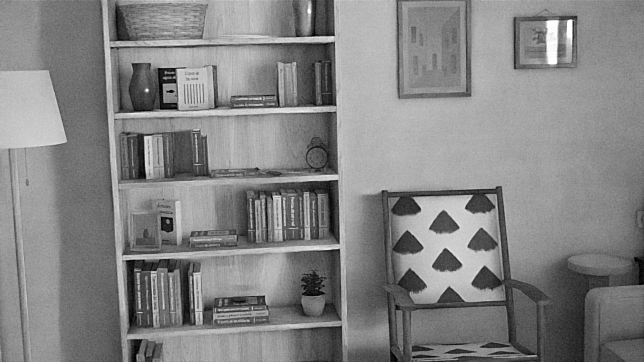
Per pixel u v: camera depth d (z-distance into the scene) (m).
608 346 3.409
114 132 3.456
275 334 3.945
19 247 3.221
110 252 3.826
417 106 3.918
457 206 3.809
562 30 3.949
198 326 3.652
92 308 3.847
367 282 3.992
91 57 3.711
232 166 3.824
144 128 3.756
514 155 4.004
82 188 3.776
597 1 3.962
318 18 3.790
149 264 3.757
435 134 3.944
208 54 3.750
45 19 3.668
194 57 3.744
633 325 3.494
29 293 3.804
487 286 3.732
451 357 3.422
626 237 4.125
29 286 3.800
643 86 4.041
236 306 3.672
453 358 3.264
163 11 3.436
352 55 3.852
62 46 3.691
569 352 4.163
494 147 3.987
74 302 3.834
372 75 3.874
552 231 4.074
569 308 4.134
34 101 3.057
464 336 4.085
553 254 4.089
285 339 3.954
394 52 3.874
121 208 3.579
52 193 3.763
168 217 3.700
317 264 3.929
